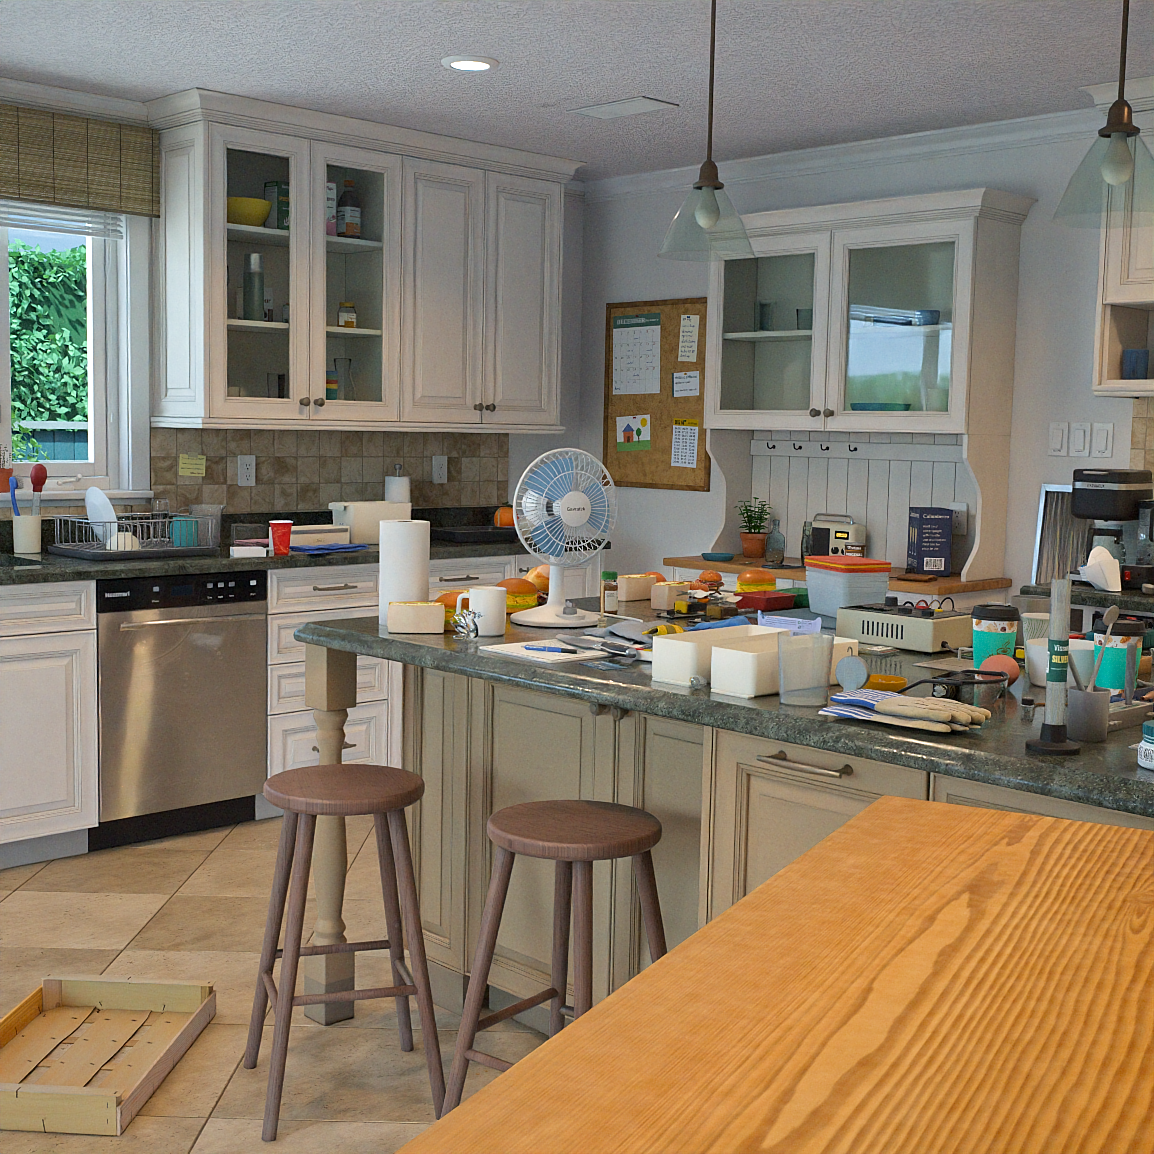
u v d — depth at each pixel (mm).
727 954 1074
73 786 4578
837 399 5402
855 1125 813
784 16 3909
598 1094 844
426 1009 2943
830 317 5407
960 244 5013
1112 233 4638
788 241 5528
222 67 4607
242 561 4880
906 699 2351
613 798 3075
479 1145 781
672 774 2952
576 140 5663
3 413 5029
